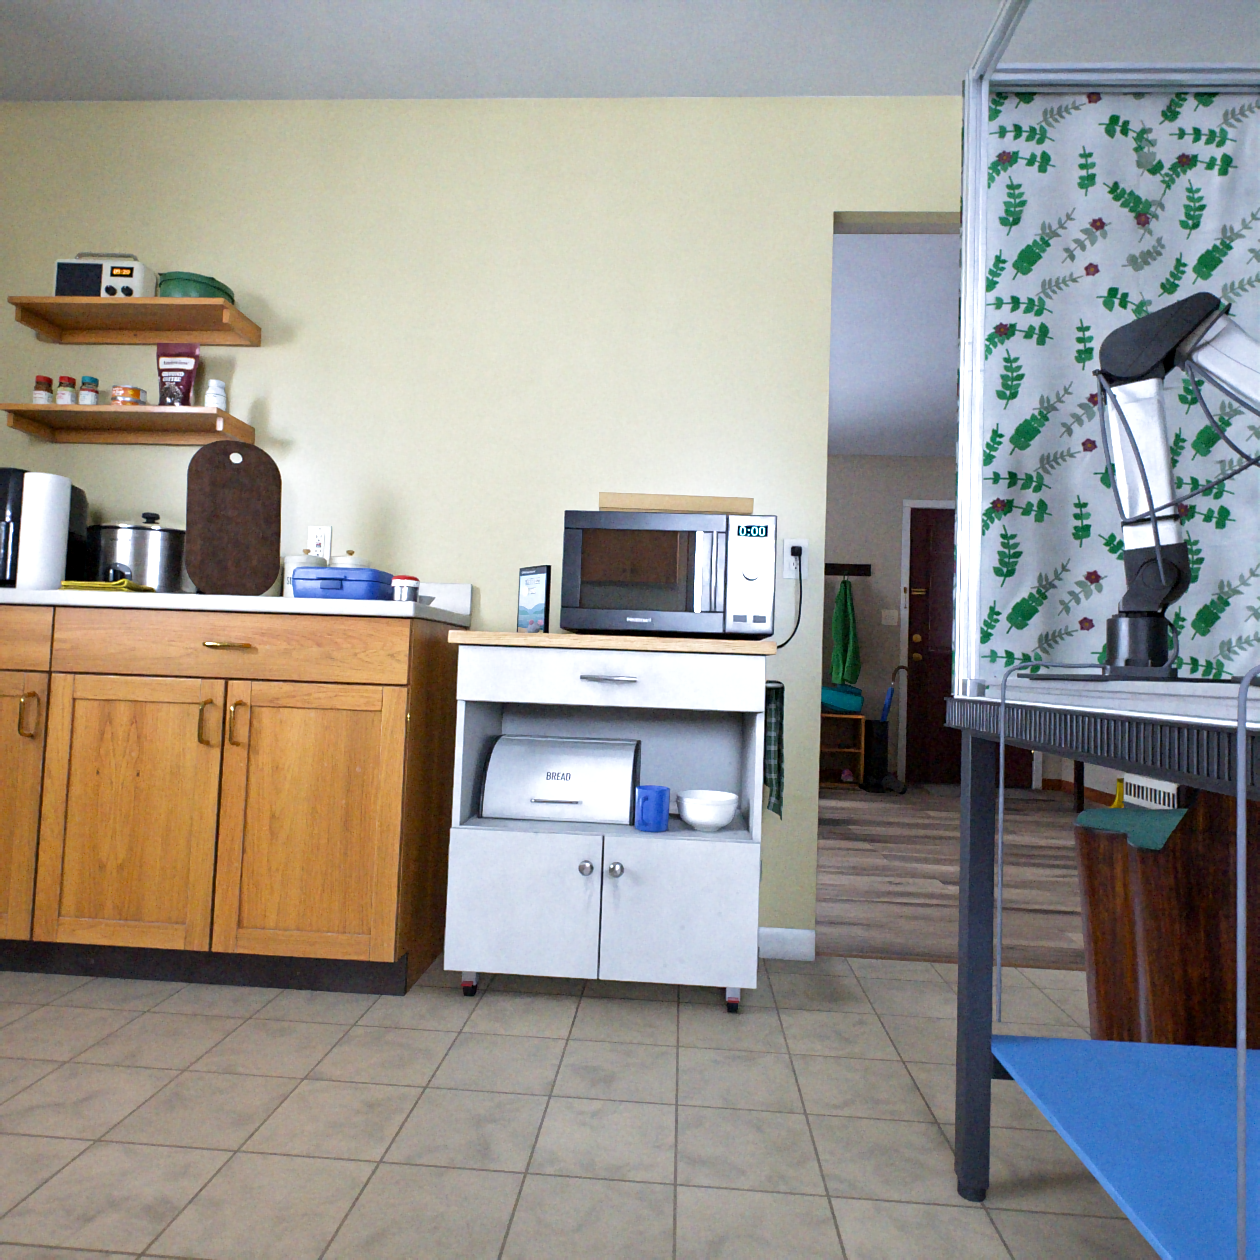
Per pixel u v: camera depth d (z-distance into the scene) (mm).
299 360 2425
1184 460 1338
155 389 2448
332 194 2445
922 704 6079
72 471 2451
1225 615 1323
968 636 1301
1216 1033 1458
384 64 2307
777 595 2305
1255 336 1334
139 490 2435
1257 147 1349
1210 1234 829
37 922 1887
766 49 2199
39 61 2345
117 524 2107
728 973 1831
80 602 1898
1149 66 1326
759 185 2368
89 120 2505
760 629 1864
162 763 1895
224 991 1897
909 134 2349
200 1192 1190
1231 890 1445
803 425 2325
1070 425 1349
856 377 4595
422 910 2023
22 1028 1678
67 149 2505
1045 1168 1325
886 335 4015
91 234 2486
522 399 2378
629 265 2379
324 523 2395
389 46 2238
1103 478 1337
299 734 1879
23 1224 1111
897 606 6126
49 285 2485
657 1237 1131
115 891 1887
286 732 1881
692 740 2284
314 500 2401
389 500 2387
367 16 2136
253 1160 1269
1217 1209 870
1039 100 1370
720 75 2301
